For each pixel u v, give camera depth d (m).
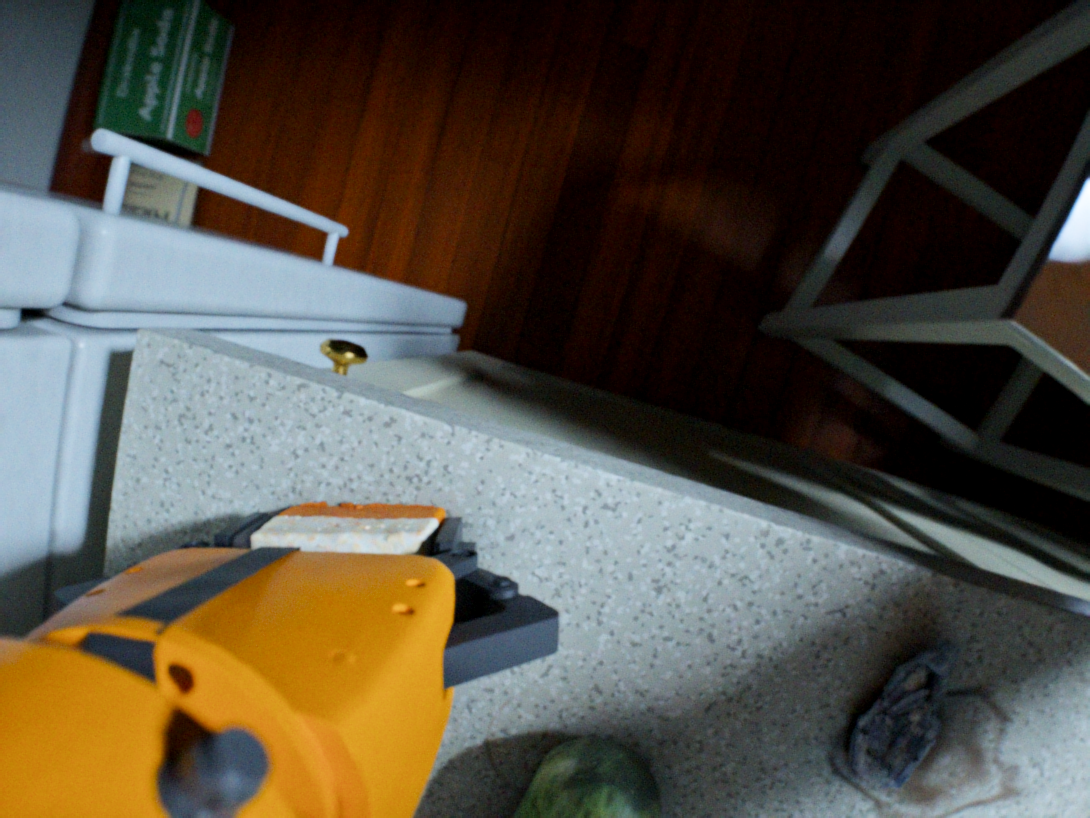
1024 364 0.944
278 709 0.100
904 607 0.249
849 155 1.050
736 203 1.086
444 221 1.153
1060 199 0.393
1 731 0.058
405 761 0.122
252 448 0.275
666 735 0.269
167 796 0.063
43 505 0.295
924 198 1.043
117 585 0.154
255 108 1.169
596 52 1.081
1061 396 1.053
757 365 1.118
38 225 0.247
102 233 0.290
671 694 0.266
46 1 0.907
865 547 0.255
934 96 1.016
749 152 1.072
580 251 1.130
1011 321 0.387
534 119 1.110
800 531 0.251
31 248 0.247
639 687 0.268
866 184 0.931
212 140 1.188
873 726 0.245
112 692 0.072
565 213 1.125
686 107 1.075
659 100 1.079
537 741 0.277
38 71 0.952
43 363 0.272
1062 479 0.743
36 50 0.931
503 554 0.267
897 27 1.008
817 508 0.537
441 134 1.134
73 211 0.271
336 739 0.104
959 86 0.717
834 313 0.743
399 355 0.816
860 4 1.011
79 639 0.097
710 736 0.267
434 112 1.129
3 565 0.276
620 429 0.675
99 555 0.349
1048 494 1.078
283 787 0.099
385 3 1.113
